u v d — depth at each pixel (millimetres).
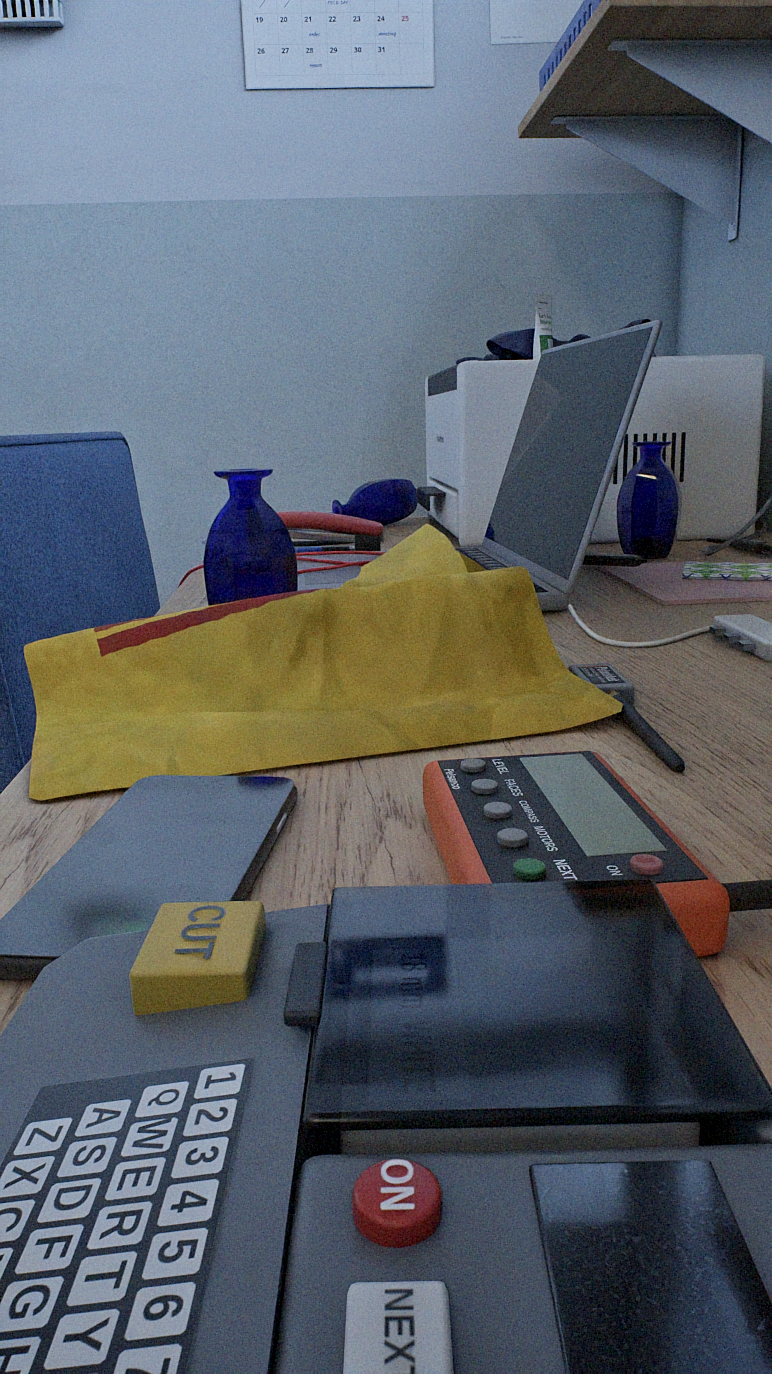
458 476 1192
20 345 1575
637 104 1287
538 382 1036
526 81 1522
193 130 1510
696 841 367
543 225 1580
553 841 313
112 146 1508
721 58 1080
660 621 754
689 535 1212
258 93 1502
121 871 337
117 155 1512
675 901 280
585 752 395
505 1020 184
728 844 363
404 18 1485
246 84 1495
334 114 1517
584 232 1587
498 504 1073
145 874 334
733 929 304
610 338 839
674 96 1258
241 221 1549
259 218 1549
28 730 828
